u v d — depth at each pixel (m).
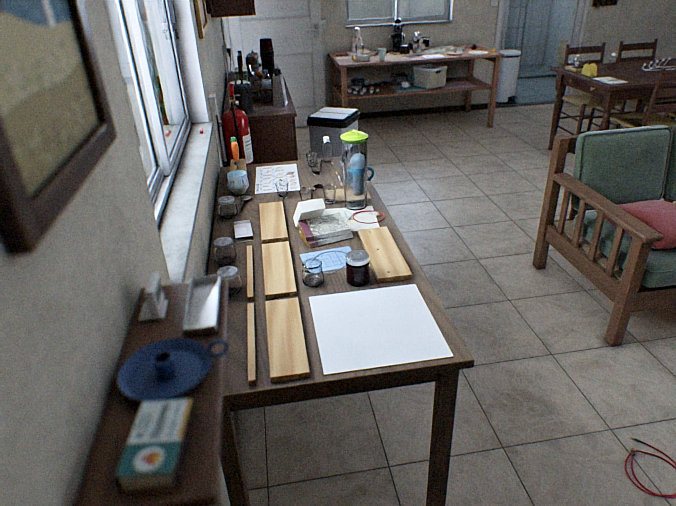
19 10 0.526
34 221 0.482
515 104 6.399
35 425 0.487
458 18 5.700
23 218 0.462
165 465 0.549
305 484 1.858
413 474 1.878
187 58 2.228
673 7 6.037
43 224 0.501
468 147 5.036
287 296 1.565
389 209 3.860
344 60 5.189
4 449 0.431
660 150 2.682
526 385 2.245
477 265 3.123
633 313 2.661
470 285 2.937
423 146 5.109
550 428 2.038
